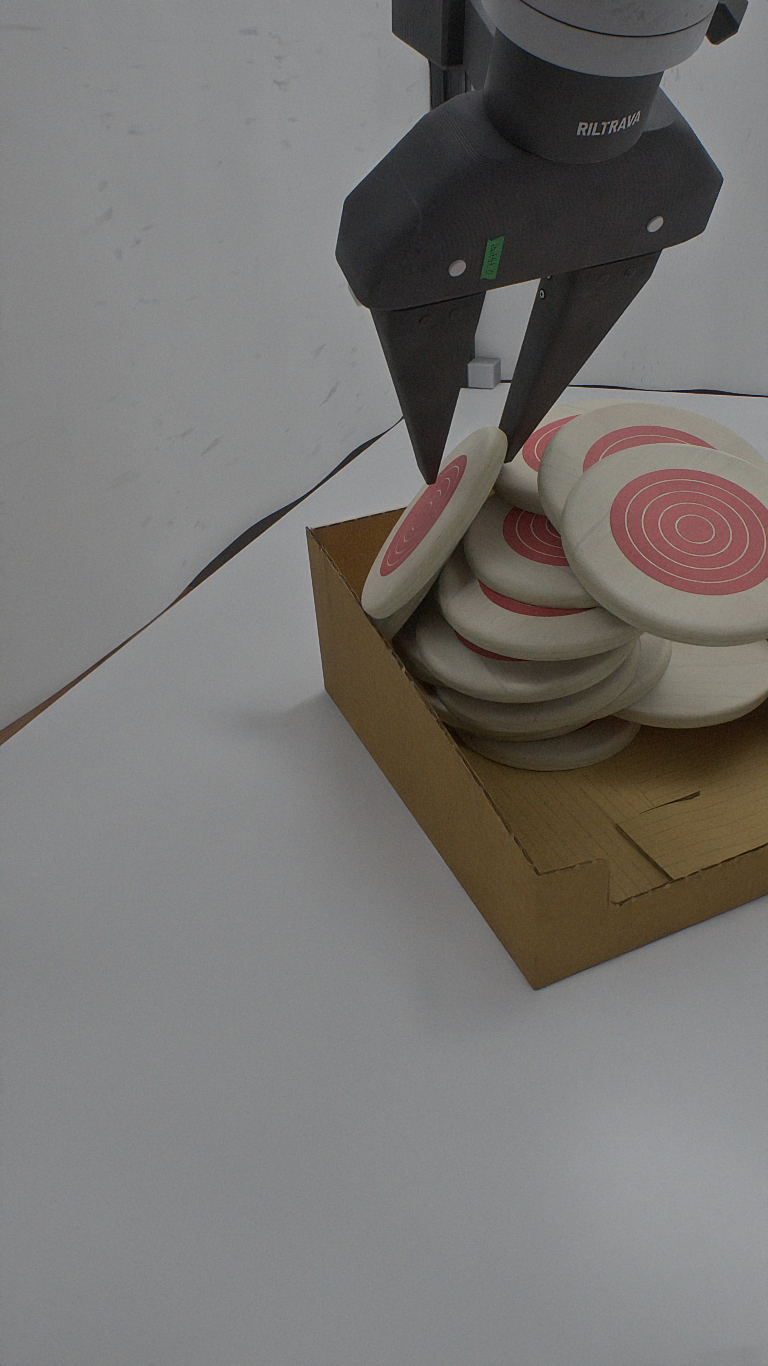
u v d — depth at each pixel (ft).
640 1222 0.951
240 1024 1.182
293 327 2.444
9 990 1.251
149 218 1.906
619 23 0.758
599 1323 0.878
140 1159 1.042
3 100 1.514
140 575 2.025
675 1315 0.880
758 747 1.544
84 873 1.428
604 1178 0.991
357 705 1.616
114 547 1.935
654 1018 1.149
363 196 0.955
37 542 1.743
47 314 1.671
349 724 1.701
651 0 0.744
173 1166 1.033
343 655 1.616
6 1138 1.074
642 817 1.408
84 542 1.855
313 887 1.372
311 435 2.626
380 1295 0.911
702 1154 1.005
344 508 2.545
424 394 1.189
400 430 3.055
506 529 1.370
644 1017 1.151
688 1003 1.164
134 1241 0.969
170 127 1.920
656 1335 0.867
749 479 1.253
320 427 2.674
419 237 0.930
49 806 1.567
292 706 1.767
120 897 1.381
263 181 2.213
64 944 1.312
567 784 1.493
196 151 2.008
